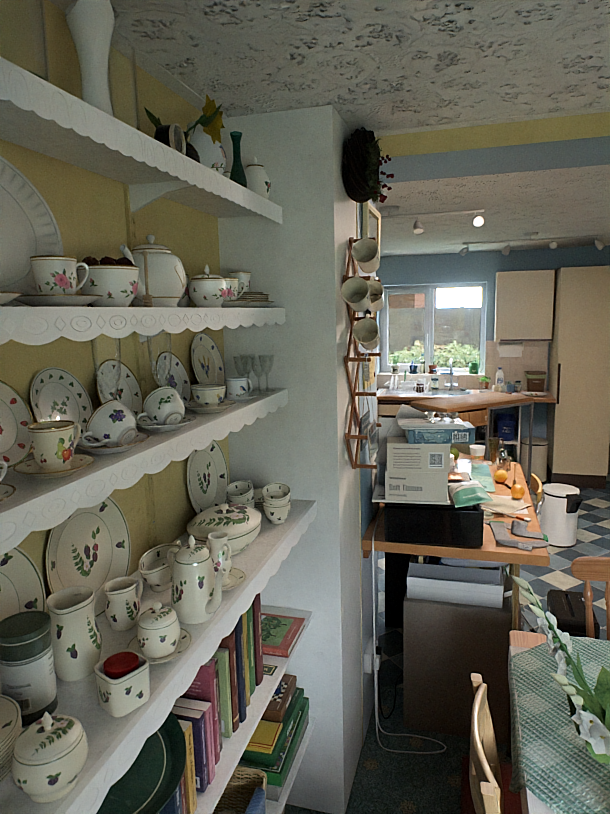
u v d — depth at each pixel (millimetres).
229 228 1822
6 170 979
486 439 5005
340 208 1805
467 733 2412
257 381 1879
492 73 1484
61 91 814
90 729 862
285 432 1880
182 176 1154
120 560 1292
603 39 1310
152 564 1343
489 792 1103
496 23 1224
